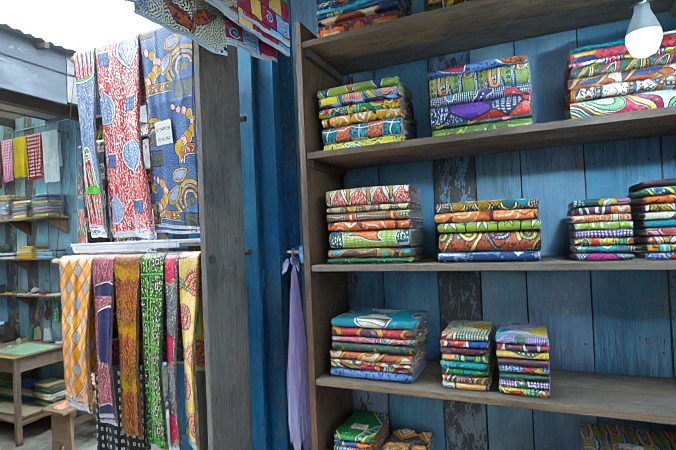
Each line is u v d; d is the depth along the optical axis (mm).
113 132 1894
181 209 1752
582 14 1341
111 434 2064
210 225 1540
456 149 1435
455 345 1329
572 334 1456
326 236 1614
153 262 1613
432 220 1647
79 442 3900
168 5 986
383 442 1582
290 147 1897
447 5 1343
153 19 943
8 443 3925
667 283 1349
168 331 1591
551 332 1482
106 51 1889
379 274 1731
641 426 1374
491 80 1282
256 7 1207
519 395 1255
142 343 1718
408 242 1397
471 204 1300
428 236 1653
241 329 1674
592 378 1365
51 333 4491
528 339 1244
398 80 1425
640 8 851
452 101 1333
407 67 1687
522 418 1517
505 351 1277
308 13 1865
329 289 1616
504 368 1272
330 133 1507
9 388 4488
